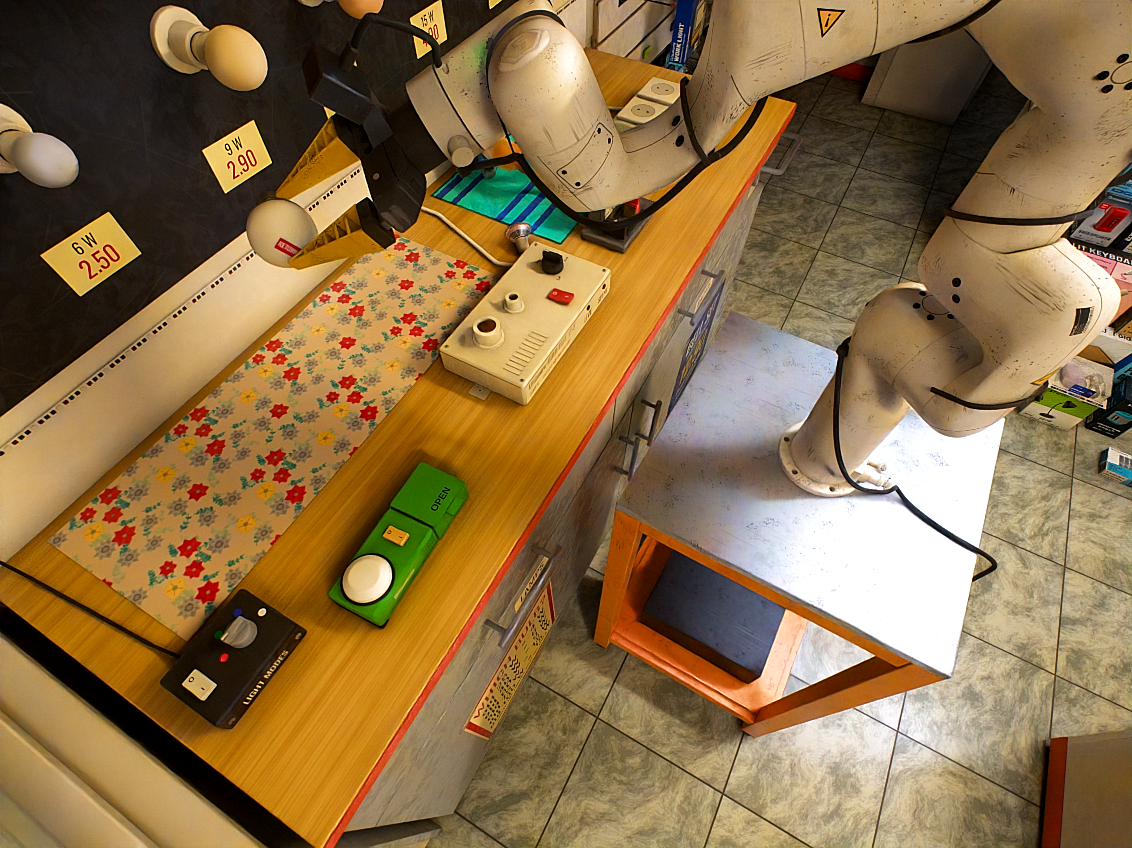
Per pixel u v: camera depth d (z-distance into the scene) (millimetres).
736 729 1423
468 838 1301
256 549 727
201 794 616
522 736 1413
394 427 830
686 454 848
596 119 423
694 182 1149
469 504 764
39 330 642
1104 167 406
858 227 2464
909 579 747
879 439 714
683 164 447
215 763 602
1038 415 1909
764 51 360
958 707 1452
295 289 946
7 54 528
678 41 1641
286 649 645
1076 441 1883
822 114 2948
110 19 583
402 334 924
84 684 731
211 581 705
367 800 669
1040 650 1527
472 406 850
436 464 797
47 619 681
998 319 481
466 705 924
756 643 1294
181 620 679
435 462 799
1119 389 1827
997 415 548
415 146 481
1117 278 1681
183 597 694
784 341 968
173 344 795
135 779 611
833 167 2699
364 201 482
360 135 499
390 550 685
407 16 913
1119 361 1805
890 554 765
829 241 2414
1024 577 1635
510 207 1101
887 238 2426
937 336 564
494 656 958
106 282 683
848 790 1355
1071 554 1673
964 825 1319
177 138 686
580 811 1330
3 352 620
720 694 1339
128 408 776
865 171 2683
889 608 727
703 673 1353
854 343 637
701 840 1301
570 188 462
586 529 1256
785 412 889
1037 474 1816
